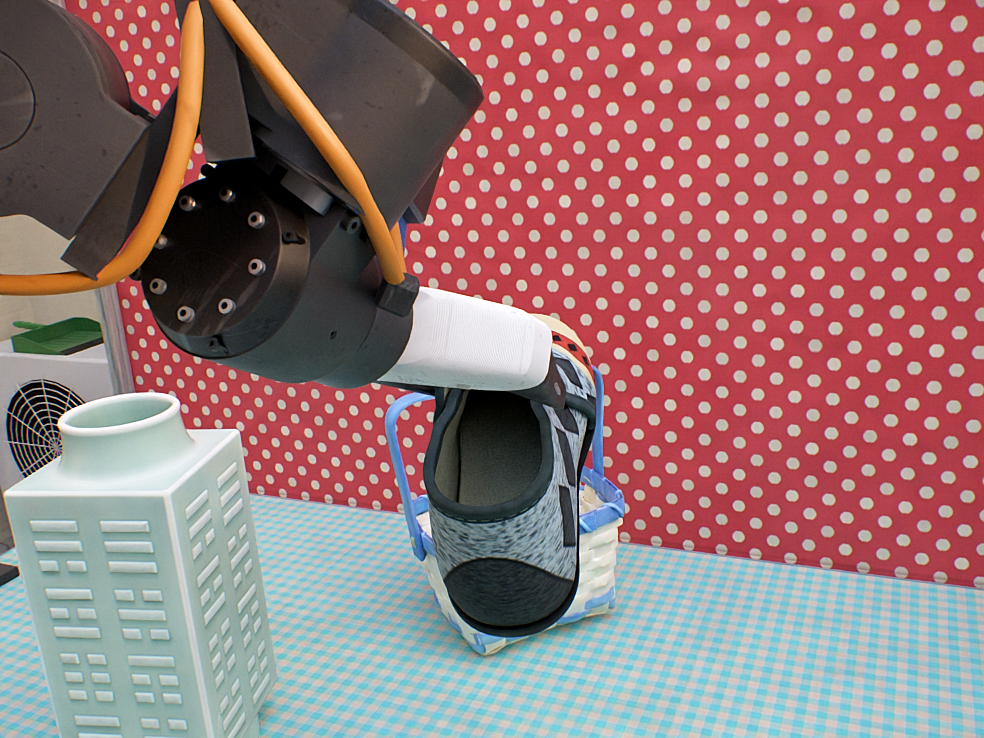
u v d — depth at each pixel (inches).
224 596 27.00
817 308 34.40
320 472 45.99
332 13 10.22
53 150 9.47
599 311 37.81
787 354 35.32
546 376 15.28
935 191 31.75
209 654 26.10
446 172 38.71
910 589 35.22
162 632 25.27
